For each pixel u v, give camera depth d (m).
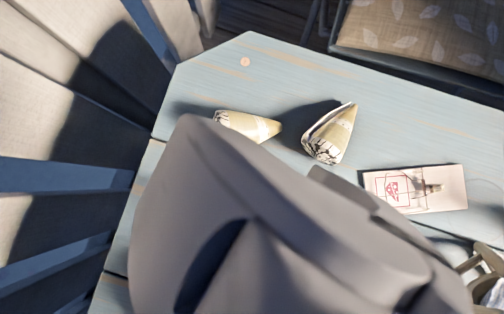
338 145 0.325
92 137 0.550
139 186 0.354
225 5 1.118
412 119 0.366
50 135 0.440
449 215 0.359
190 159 0.133
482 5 0.612
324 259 0.093
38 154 0.430
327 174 0.183
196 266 0.124
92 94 0.545
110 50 0.507
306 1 1.126
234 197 0.112
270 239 0.098
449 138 0.366
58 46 0.427
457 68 0.619
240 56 0.367
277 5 1.122
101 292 0.345
